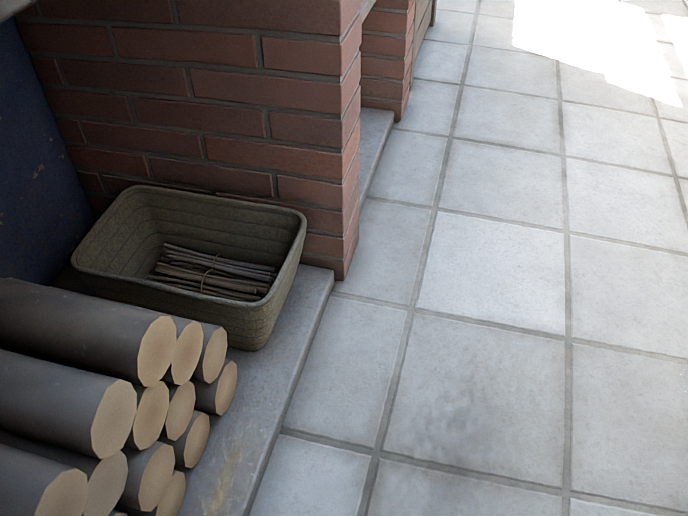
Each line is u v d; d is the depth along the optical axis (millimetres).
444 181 1306
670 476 803
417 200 1258
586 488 797
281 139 868
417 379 937
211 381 766
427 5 1781
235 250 1023
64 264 1074
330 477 819
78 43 825
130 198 987
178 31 769
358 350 979
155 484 638
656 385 917
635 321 1015
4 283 623
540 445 849
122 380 547
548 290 1071
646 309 1034
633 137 1448
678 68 1750
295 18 711
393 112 1448
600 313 1029
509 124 1481
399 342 990
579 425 870
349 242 1055
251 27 736
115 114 915
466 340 991
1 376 534
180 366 668
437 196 1268
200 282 997
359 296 1064
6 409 521
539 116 1512
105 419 525
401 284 1085
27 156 918
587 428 866
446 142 1418
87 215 1119
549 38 1882
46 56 862
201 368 728
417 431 871
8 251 916
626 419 874
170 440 736
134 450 622
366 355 972
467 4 2091
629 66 1747
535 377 935
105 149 988
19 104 874
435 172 1330
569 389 917
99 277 848
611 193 1279
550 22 1984
